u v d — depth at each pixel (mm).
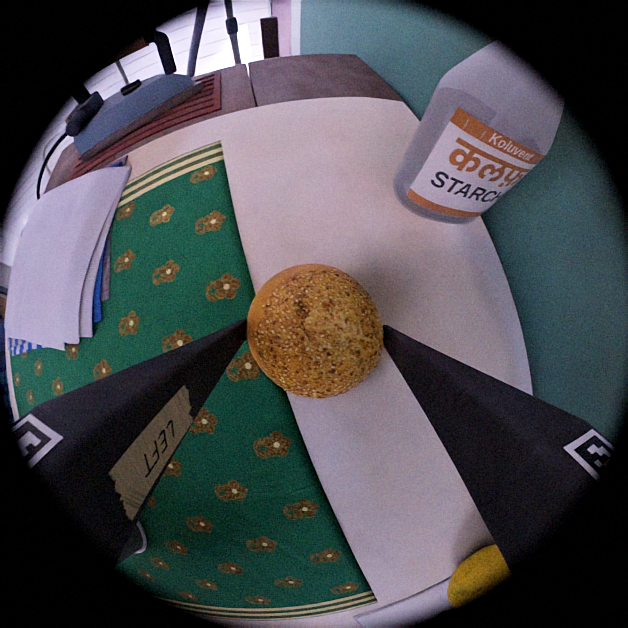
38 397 116
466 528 118
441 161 107
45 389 119
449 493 126
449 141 92
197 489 120
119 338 135
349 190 164
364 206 161
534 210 146
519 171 91
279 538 115
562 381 144
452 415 57
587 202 87
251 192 160
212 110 214
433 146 103
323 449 131
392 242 157
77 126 132
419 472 129
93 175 141
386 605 98
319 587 105
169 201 156
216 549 109
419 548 115
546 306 160
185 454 124
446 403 61
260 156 167
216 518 116
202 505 117
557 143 90
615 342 83
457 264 157
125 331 136
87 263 132
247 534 115
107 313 138
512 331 153
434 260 156
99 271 139
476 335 148
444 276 155
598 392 98
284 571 108
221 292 144
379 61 246
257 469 126
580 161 77
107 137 184
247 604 94
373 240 157
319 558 113
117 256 146
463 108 71
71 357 129
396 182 156
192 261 147
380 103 193
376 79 247
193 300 141
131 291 142
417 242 158
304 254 152
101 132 171
